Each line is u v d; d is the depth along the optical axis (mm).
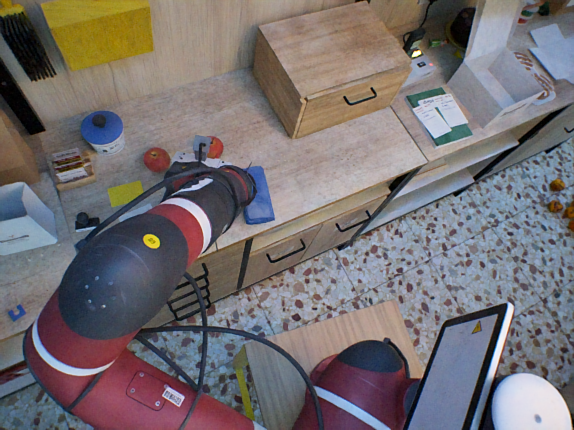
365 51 1107
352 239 1905
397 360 653
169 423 482
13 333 868
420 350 1889
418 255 2088
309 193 1117
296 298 1902
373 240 2084
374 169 1181
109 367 480
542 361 1954
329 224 1397
